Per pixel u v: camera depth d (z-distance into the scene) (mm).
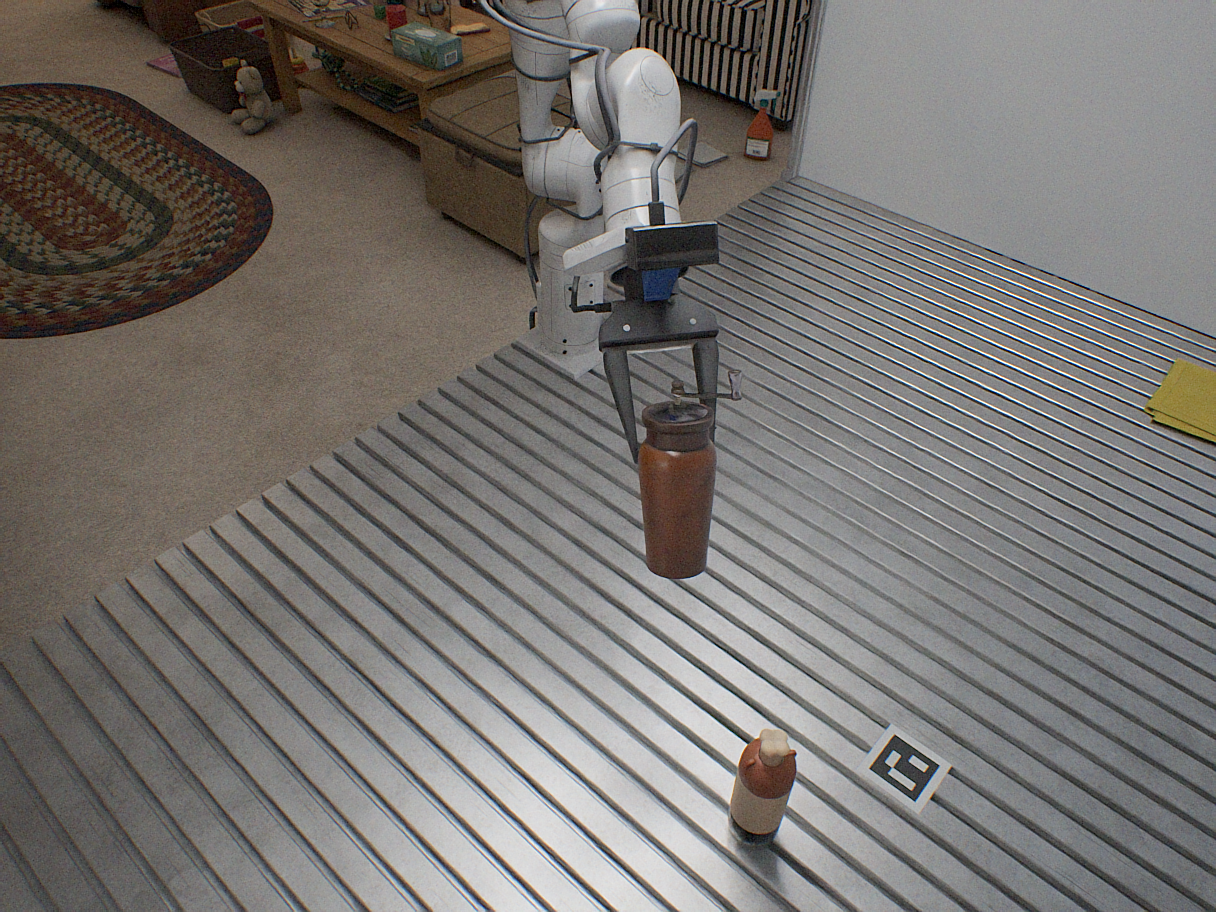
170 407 2550
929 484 1224
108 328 2808
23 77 4152
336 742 943
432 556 1122
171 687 1000
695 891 842
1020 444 1283
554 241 1261
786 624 1066
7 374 2642
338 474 1220
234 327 2821
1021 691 998
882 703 985
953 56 1521
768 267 1600
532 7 1010
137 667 1003
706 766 930
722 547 1140
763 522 1179
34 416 2515
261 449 2435
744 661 1029
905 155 1669
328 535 1144
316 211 3333
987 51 1481
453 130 2952
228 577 1094
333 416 2533
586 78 880
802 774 926
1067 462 1261
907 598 1087
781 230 1691
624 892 840
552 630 1061
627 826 886
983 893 845
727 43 3777
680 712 974
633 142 823
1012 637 1049
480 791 920
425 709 972
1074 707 985
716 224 703
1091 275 1553
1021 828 889
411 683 994
